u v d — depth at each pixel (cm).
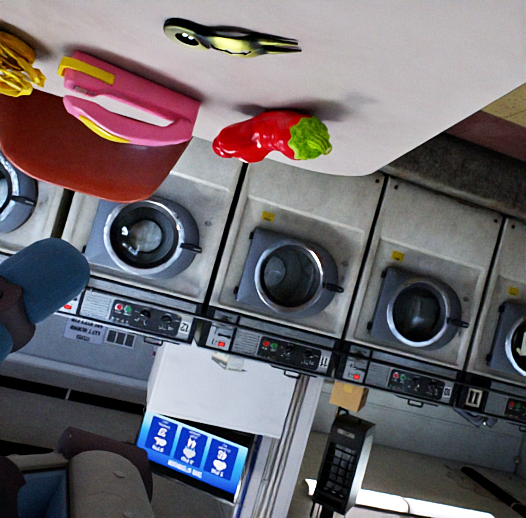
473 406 274.8
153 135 43.1
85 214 229.9
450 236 268.0
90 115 40.9
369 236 264.8
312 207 251.4
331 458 521.6
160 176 93.8
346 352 252.5
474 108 30.8
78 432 11.1
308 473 643.3
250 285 243.5
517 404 279.2
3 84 44.5
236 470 314.0
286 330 250.6
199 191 240.6
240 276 245.9
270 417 296.2
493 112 213.9
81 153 92.1
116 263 229.9
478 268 273.3
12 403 578.0
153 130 43.1
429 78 28.5
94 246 227.8
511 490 814.3
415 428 874.5
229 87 39.2
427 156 249.9
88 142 91.8
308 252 249.9
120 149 92.8
